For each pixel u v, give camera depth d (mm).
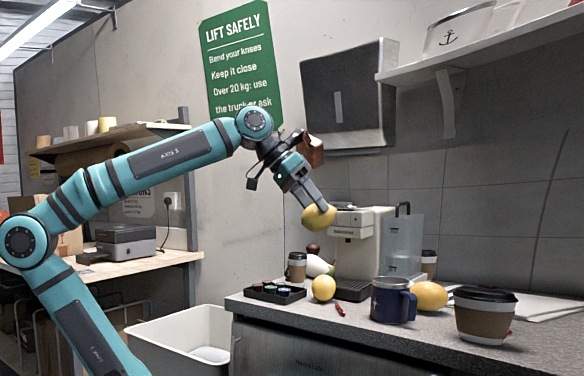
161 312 2449
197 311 1992
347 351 877
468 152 1046
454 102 1061
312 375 968
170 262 1973
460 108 1057
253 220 1802
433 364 769
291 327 1091
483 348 695
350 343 925
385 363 796
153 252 2045
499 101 1011
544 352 688
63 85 3029
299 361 1004
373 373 820
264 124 794
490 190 1025
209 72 1859
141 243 2009
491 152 1017
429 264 1073
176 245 2189
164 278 2390
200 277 2144
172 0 1952
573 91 950
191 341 1986
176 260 1992
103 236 2037
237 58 1697
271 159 803
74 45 2822
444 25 966
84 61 2749
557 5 965
